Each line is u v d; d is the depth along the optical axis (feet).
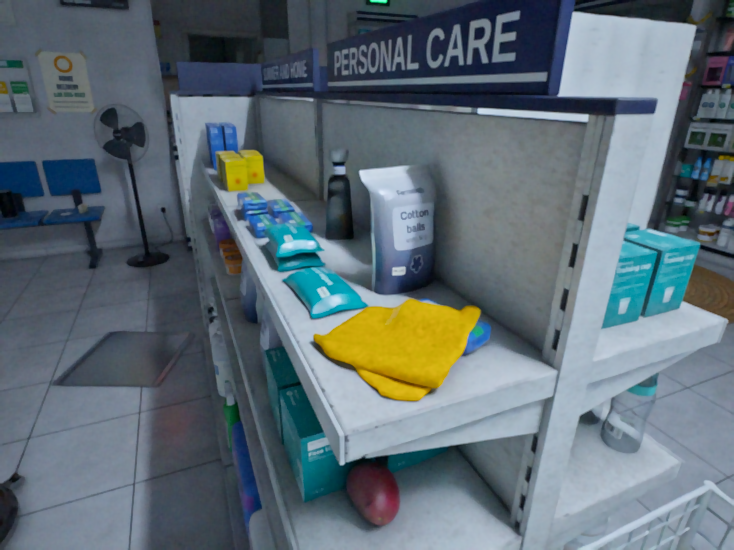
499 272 1.884
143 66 11.427
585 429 2.553
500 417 1.602
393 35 2.453
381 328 1.834
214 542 4.479
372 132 2.872
